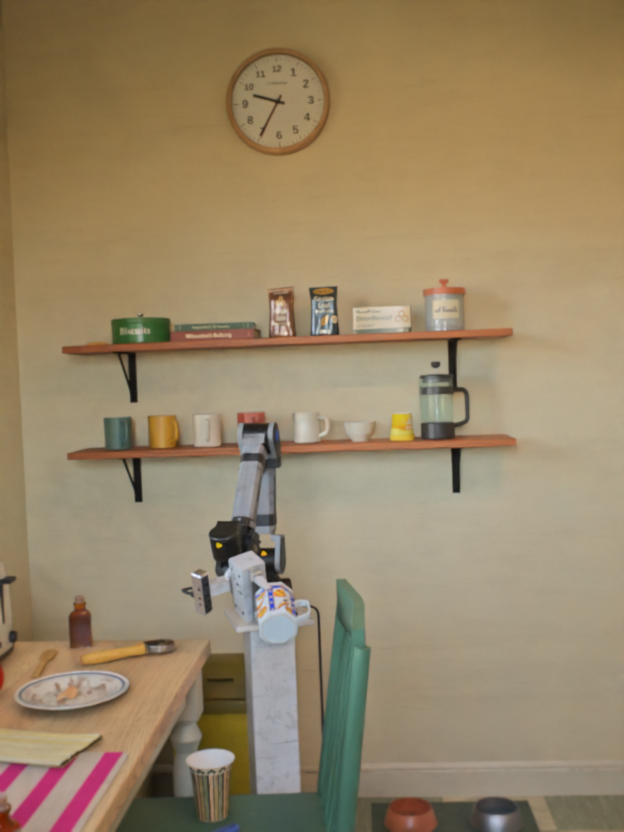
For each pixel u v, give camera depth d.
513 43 2.728
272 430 2.093
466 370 2.781
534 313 2.760
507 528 2.795
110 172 2.826
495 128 2.743
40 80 2.827
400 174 2.768
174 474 2.855
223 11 2.781
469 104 2.745
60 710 1.550
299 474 2.829
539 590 2.797
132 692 1.628
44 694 1.618
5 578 1.830
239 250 2.810
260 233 2.804
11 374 2.811
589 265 2.743
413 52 2.749
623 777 2.792
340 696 1.720
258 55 2.734
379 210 2.777
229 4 2.779
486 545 2.801
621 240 2.733
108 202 2.831
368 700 2.847
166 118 2.807
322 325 2.677
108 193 2.829
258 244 2.806
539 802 2.767
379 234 2.780
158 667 1.766
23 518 2.866
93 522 2.880
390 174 2.770
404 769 2.839
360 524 2.824
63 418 2.871
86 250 2.842
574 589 2.790
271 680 2.119
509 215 2.752
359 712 1.457
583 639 2.795
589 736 2.807
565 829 2.598
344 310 2.798
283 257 2.803
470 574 2.808
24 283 2.860
